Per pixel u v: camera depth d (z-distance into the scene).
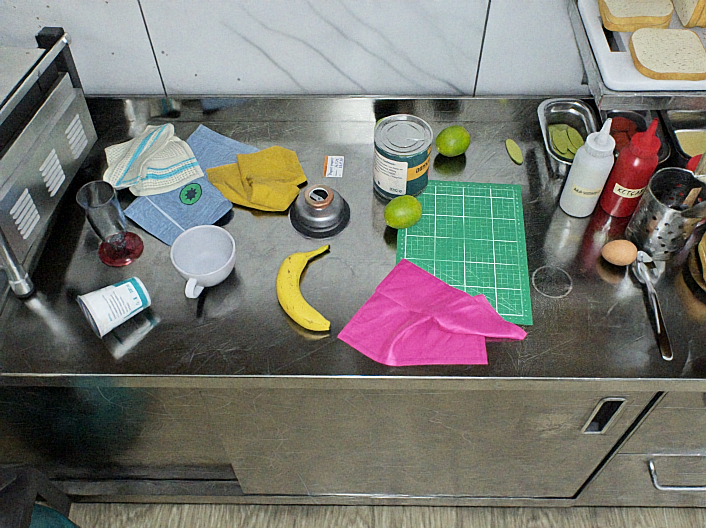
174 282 1.113
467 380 1.008
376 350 1.032
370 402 1.153
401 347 1.035
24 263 1.140
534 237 1.162
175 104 1.312
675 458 1.339
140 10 1.165
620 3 1.036
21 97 1.029
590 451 1.321
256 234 1.172
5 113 0.991
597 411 1.163
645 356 1.023
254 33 1.197
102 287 1.109
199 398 1.229
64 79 1.164
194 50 1.227
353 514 1.728
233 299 1.092
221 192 1.217
